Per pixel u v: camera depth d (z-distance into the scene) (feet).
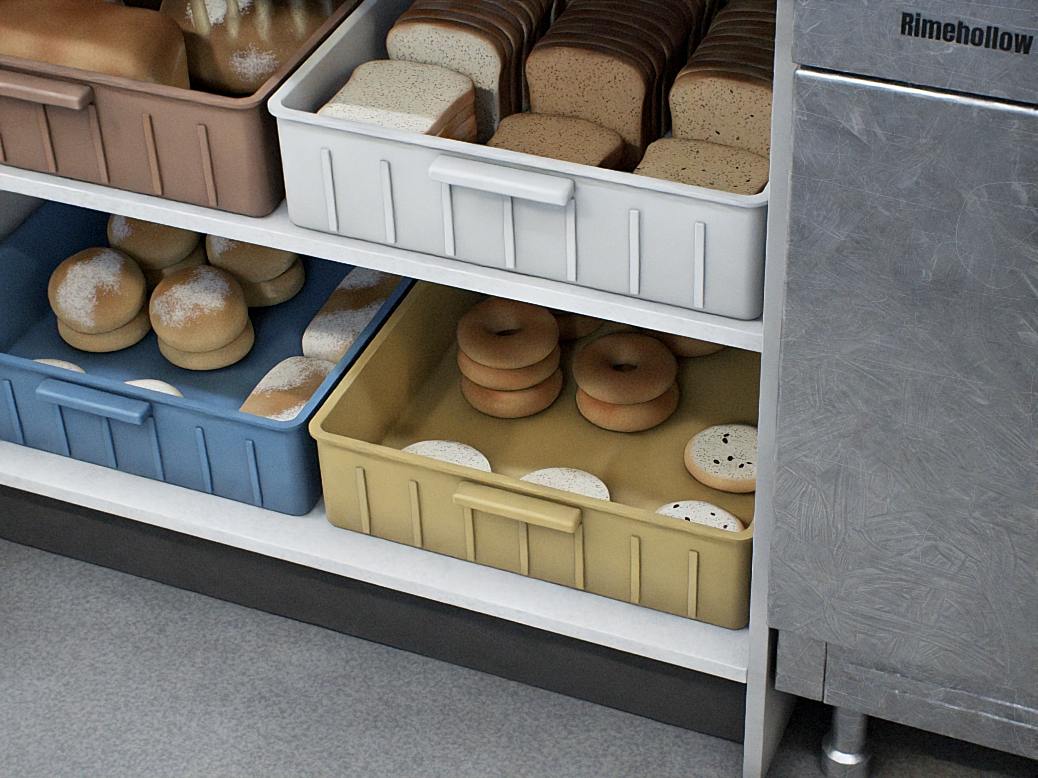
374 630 6.982
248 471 6.726
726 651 6.244
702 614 6.306
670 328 5.653
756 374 7.248
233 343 7.332
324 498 6.682
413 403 7.185
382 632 6.972
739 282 5.513
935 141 4.709
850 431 5.300
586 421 7.083
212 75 6.476
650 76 5.986
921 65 4.610
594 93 6.035
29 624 7.156
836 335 5.138
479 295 7.578
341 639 7.045
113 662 7.000
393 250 5.917
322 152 5.794
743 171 5.713
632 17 6.103
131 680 6.933
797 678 6.143
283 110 5.769
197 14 6.473
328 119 5.723
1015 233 4.770
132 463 6.930
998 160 4.676
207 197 6.079
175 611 7.180
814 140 4.832
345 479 6.569
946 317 4.981
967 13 4.494
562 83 6.056
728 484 6.714
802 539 5.583
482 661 6.860
